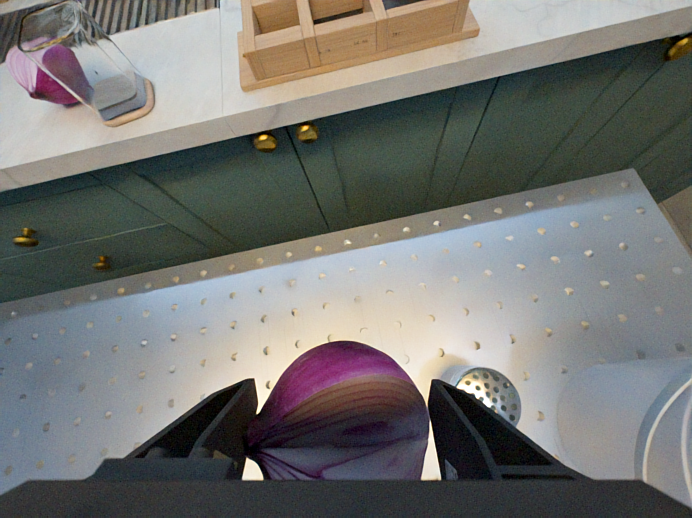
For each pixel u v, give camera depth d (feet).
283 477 0.303
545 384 1.234
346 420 0.340
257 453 0.308
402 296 1.428
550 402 1.210
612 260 1.369
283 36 1.018
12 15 1.578
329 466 0.331
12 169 1.187
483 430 0.315
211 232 2.171
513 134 1.754
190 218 1.948
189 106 1.166
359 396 0.335
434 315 1.381
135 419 1.383
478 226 1.502
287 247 1.590
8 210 1.571
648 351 1.230
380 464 0.362
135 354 1.490
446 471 0.308
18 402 1.478
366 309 1.428
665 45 1.313
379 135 1.565
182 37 1.319
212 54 1.255
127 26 1.416
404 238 1.528
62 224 1.767
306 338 1.415
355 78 1.110
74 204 1.618
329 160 1.646
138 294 1.602
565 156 2.041
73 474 1.334
